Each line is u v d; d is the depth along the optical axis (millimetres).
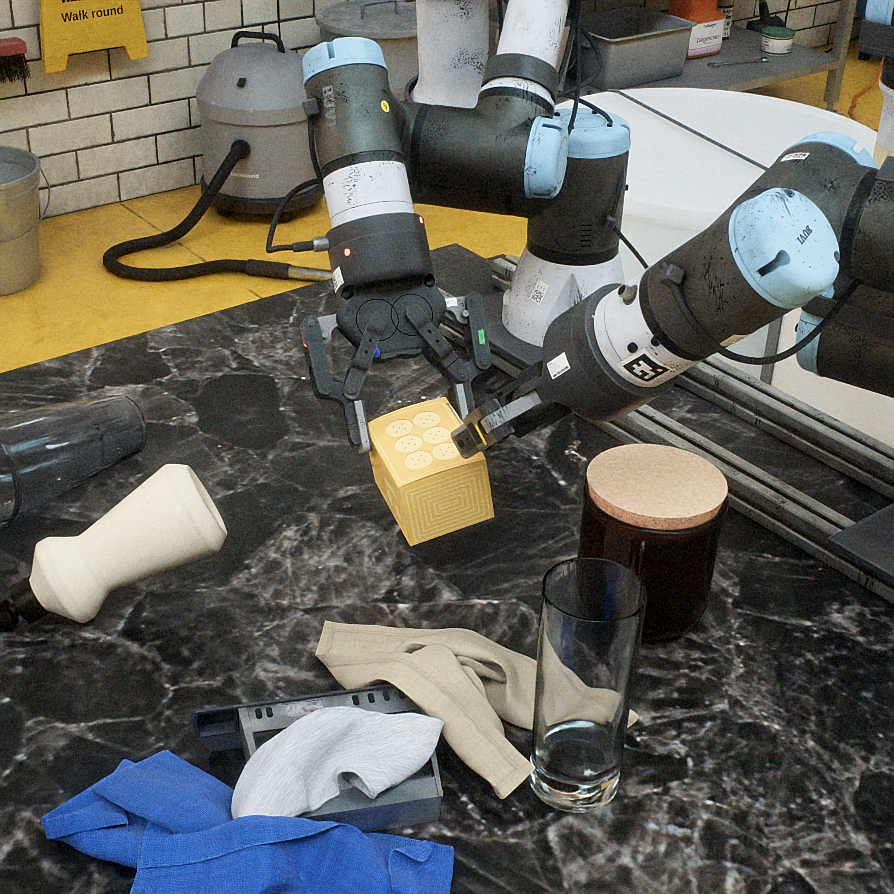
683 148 2242
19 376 1325
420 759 848
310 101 1014
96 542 981
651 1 4949
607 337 808
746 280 726
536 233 1307
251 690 954
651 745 920
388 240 997
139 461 1202
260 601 1040
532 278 1322
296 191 1053
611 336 805
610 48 4273
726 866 833
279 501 1156
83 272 3557
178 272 3517
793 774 901
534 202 1283
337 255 1011
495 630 1019
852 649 1013
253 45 3754
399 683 885
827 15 5600
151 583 1054
